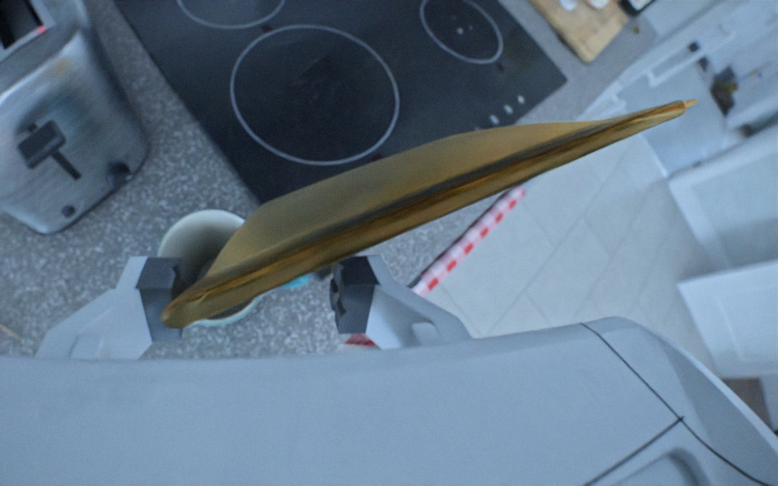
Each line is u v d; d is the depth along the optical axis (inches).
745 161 67.58
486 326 58.56
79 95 8.19
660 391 2.62
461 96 20.29
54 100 7.53
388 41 19.52
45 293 11.44
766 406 92.13
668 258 81.23
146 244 13.38
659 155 90.72
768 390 90.38
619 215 77.02
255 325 14.21
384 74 18.84
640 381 2.71
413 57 19.83
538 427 2.23
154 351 12.61
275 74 16.73
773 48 108.11
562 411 2.37
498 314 59.83
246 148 15.46
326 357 2.53
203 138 15.12
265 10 17.38
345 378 2.36
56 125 7.55
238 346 13.79
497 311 59.89
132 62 14.61
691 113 108.42
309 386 2.25
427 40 20.55
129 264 3.41
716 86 125.48
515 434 2.17
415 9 20.94
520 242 64.76
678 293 80.03
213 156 15.11
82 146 9.64
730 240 81.50
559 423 2.27
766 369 66.94
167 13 15.48
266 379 2.22
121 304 2.93
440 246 17.82
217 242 12.70
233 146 15.28
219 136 15.15
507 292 61.40
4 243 11.08
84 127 9.16
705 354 80.23
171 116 14.80
